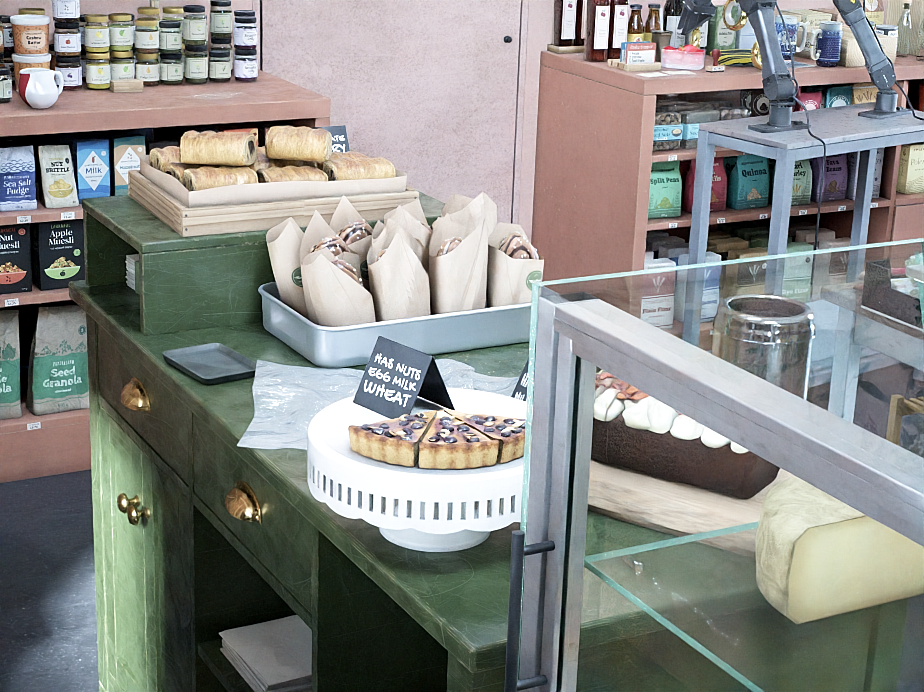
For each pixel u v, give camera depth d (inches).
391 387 78.90
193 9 180.78
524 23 213.58
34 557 156.99
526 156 219.38
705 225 196.92
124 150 172.20
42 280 170.79
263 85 184.40
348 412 79.16
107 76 177.89
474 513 78.87
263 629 102.17
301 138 109.53
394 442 72.67
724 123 194.51
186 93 177.96
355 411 79.32
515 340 105.47
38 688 134.45
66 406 176.00
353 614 85.60
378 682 87.58
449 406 79.74
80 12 186.81
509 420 75.50
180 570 103.84
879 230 222.57
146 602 111.18
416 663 88.38
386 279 100.71
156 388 103.81
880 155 219.10
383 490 72.36
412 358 78.52
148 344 103.20
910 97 246.79
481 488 72.20
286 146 109.61
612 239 206.10
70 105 169.08
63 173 169.54
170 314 105.11
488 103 214.49
